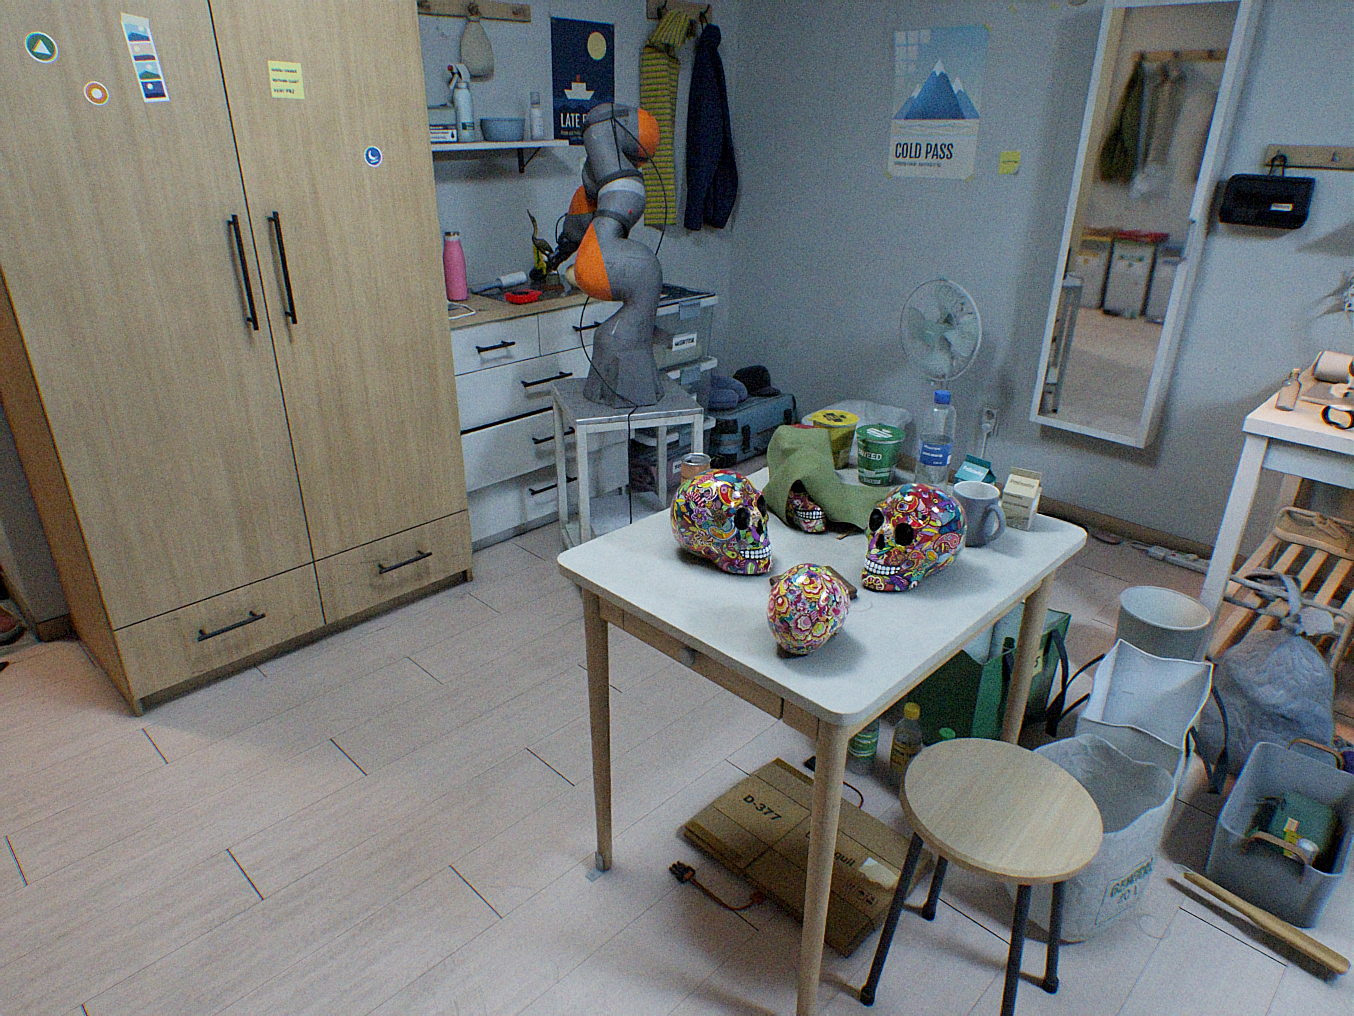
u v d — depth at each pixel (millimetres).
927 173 3357
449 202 3064
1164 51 2607
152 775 2067
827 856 1313
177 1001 1553
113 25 1786
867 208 3580
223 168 2004
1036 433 3358
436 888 1778
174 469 2123
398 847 1874
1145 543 3181
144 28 1823
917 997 1569
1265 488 2868
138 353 1994
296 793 2016
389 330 2409
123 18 1793
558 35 3169
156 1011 1536
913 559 1394
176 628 2240
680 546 1570
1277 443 2133
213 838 1893
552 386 2754
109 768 2087
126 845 1874
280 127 2063
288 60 2033
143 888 1773
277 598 2411
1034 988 1587
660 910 1733
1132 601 2393
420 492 2635
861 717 1161
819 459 1623
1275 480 2841
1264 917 1670
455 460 2690
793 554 1545
